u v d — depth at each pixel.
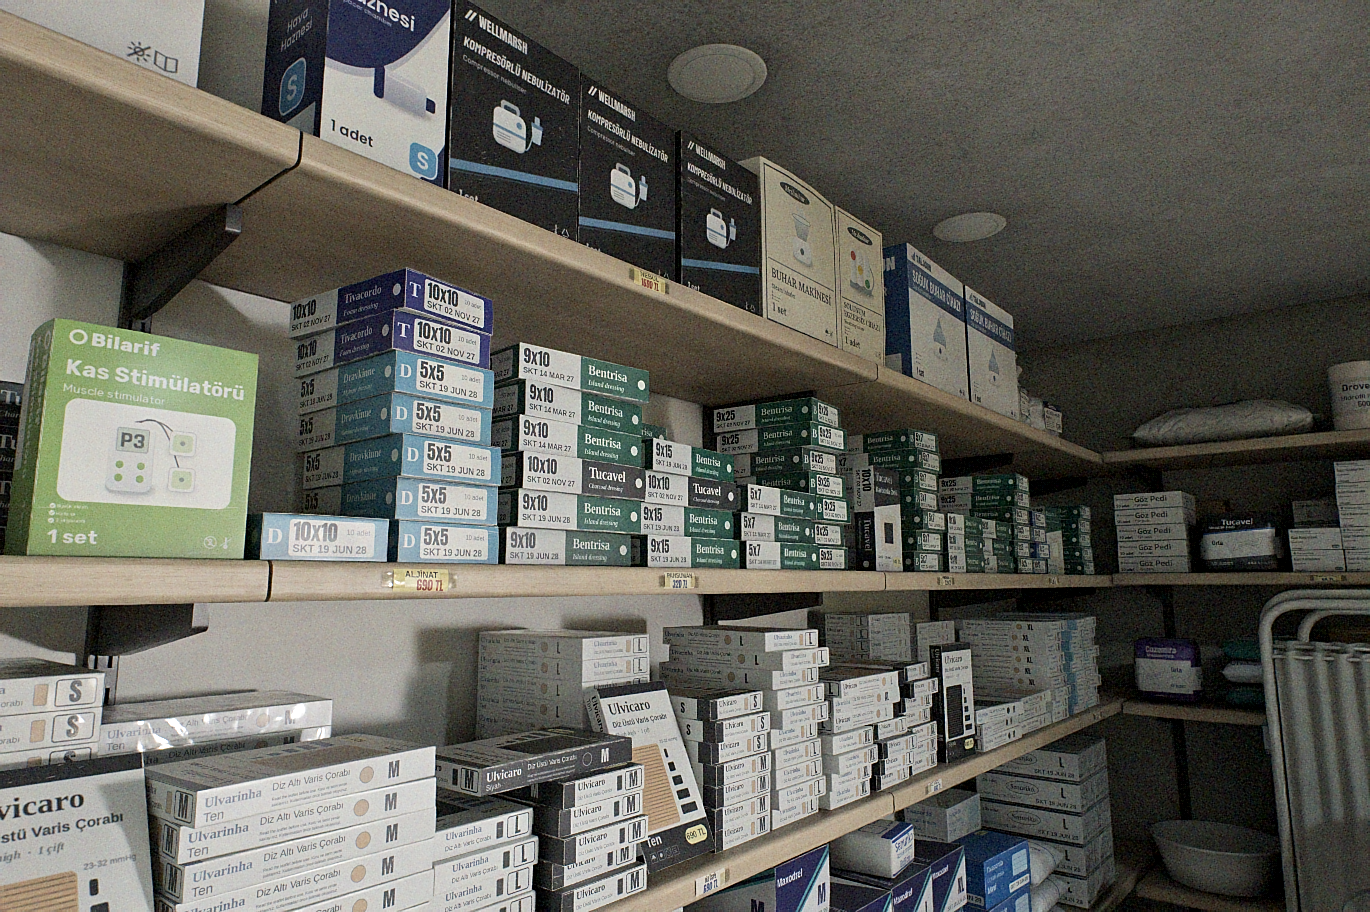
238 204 0.715
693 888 0.894
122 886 0.560
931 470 1.490
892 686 1.304
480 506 0.750
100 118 0.581
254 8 0.980
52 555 0.519
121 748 0.690
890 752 1.260
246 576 0.583
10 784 0.547
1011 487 1.796
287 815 0.620
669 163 1.028
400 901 0.676
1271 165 1.559
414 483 0.704
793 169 1.571
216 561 0.571
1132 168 1.570
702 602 1.489
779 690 1.089
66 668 0.644
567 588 0.803
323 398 0.772
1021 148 1.496
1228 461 2.291
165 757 0.713
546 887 0.788
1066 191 1.662
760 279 1.150
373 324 0.724
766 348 1.156
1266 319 2.384
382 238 0.784
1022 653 1.912
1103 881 2.019
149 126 0.591
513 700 1.037
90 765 0.583
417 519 0.702
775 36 1.188
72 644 0.787
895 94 1.330
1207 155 1.522
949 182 1.623
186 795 0.573
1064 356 2.726
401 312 0.712
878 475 1.349
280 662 0.929
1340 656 1.828
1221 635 2.367
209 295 0.911
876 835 1.331
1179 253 1.977
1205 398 2.458
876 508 1.331
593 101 0.934
